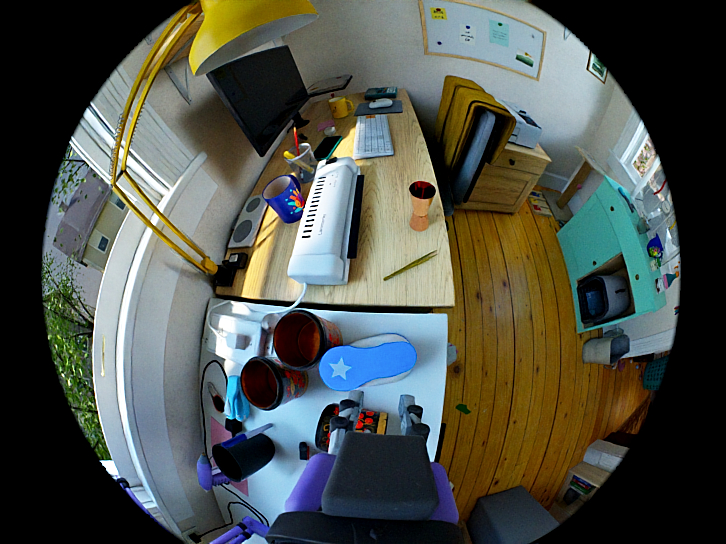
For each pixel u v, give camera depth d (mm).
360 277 370
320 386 294
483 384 800
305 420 272
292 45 475
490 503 342
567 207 991
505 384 761
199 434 281
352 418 107
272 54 278
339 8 265
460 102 383
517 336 843
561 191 1075
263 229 479
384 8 260
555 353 716
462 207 1146
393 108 629
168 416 211
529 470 417
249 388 237
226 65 169
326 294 371
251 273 432
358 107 689
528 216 1086
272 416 282
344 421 100
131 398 116
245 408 278
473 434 693
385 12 287
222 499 170
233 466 170
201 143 332
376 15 312
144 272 213
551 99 413
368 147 497
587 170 542
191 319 371
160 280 271
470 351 890
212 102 302
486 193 981
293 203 411
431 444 219
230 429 251
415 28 365
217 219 462
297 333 309
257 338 323
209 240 440
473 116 336
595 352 488
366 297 353
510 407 694
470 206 1119
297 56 556
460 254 1103
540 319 830
